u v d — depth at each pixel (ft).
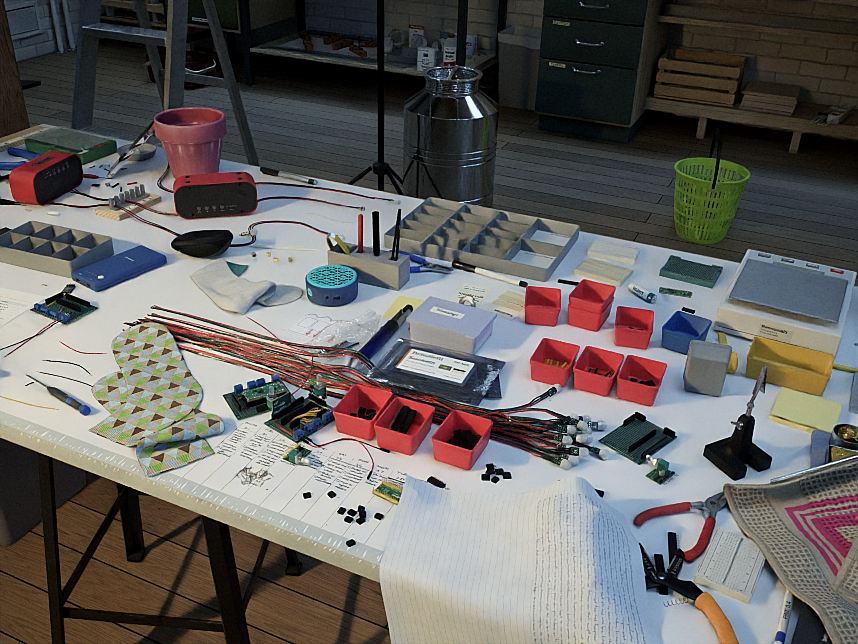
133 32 8.098
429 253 4.918
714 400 3.772
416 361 3.887
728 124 15.625
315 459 3.364
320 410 3.610
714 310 4.474
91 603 5.851
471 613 2.770
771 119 14.172
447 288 4.617
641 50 13.631
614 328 4.110
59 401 3.655
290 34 18.744
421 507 3.111
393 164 13.415
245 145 9.473
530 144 14.400
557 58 14.175
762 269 4.469
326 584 6.043
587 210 11.998
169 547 6.313
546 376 3.827
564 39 13.989
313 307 4.405
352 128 14.922
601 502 3.048
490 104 10.624
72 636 5.614
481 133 10.507
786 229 11.587
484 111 10.464
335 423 3.566
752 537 2.998
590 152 14.119
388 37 16.507
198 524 6.524
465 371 3.828
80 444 3.409
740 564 2.894
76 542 6.335
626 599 2.714
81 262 4.633
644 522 3.102
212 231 4.873
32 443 3.478
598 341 4.180
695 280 4.710
